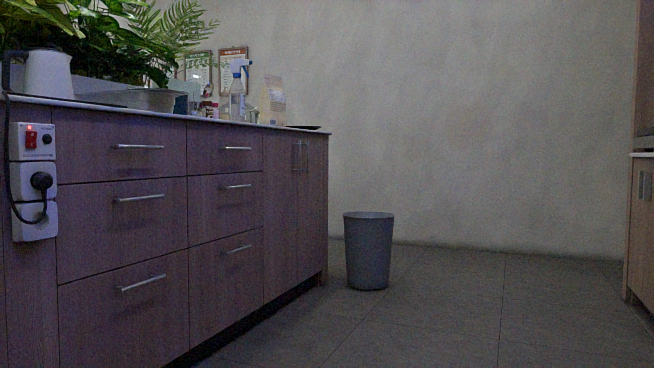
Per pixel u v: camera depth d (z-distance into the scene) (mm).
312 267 2524
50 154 1039
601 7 3267
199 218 1598
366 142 3983
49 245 1082
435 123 3752
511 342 1897
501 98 3552
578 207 3397
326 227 2704
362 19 3931
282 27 4220
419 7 3745
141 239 1351
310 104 4161
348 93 4018
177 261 1500
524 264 3235
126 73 2177
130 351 1325
